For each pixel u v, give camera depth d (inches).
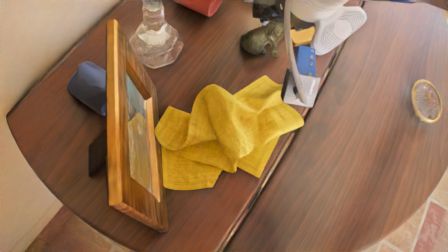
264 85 26.37
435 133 24.42
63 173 22.93
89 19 30.77
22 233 38.90
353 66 27.59
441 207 47.95
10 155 30.25
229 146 22.35
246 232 21.09
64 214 45.60
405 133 24.48
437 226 46.41
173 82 26.67
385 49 28.57
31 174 34.79
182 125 24.40
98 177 22.86
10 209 34.27
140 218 17.22
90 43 28.48
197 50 28.20
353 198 22.06
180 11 30.29
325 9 17.12
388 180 22.62
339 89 26.46
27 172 33.97
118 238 20.86
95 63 27.49
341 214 21.52
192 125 23.62
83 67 24.67
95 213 21.62
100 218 21.46
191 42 28.60
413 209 21.43
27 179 34.56
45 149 23.78
